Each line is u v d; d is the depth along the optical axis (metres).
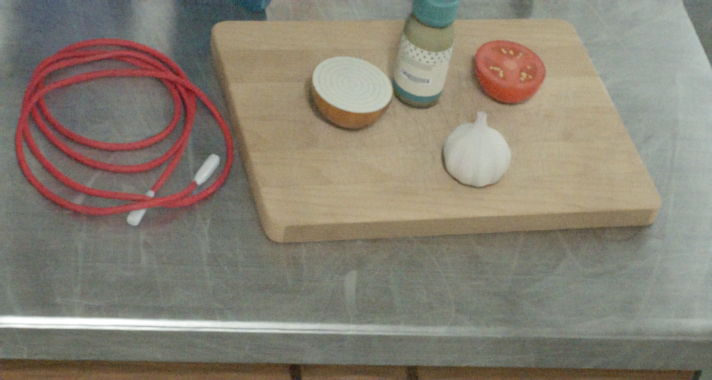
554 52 1.631
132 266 1.361
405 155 1.486
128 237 1.382
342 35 1.585
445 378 1.438
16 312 1.302
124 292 1.340
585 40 1.690
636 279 1.465
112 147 1.445
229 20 1.603
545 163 1.515
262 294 1.367
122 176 1.430
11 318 1.298
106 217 1.393
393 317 1.375
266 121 1.481
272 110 1.493
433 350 1.386
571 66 1.621
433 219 1.440
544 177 1.501
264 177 1.431
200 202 1.426
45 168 1.418
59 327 1.306
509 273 1.439
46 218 1.379
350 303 1.379
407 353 1.383
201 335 1.334
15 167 1.412
